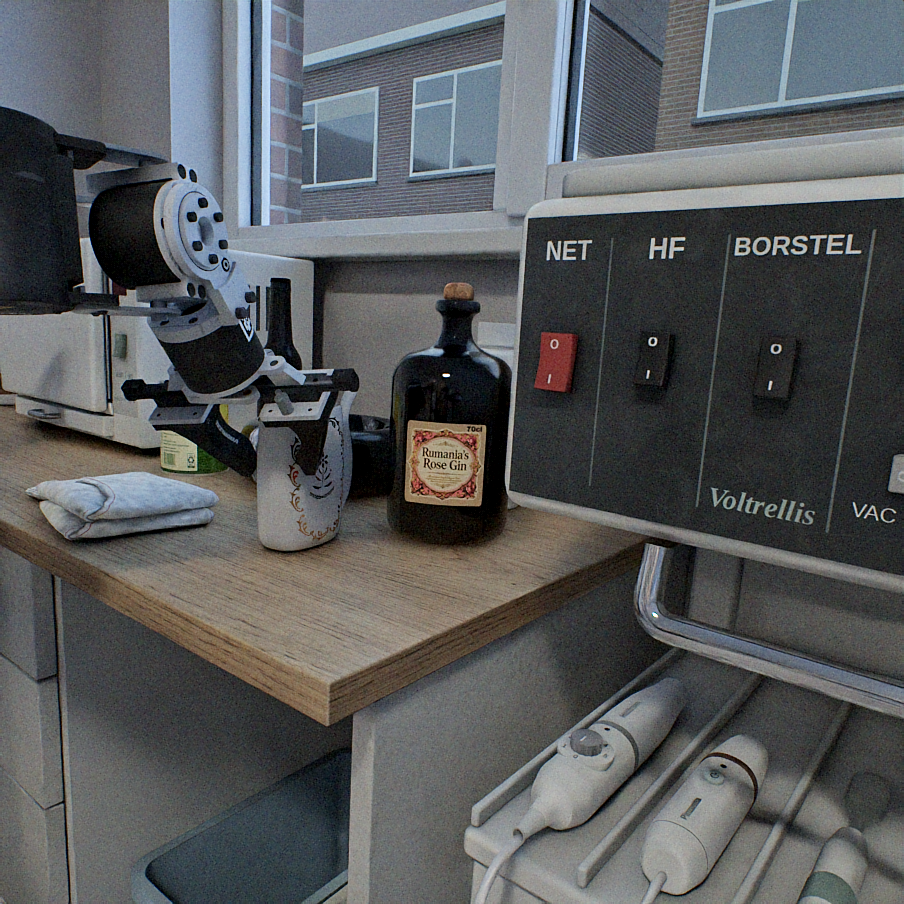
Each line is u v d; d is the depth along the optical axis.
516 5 0.967
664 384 0.319
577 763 0.429
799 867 0.405
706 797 0.407
